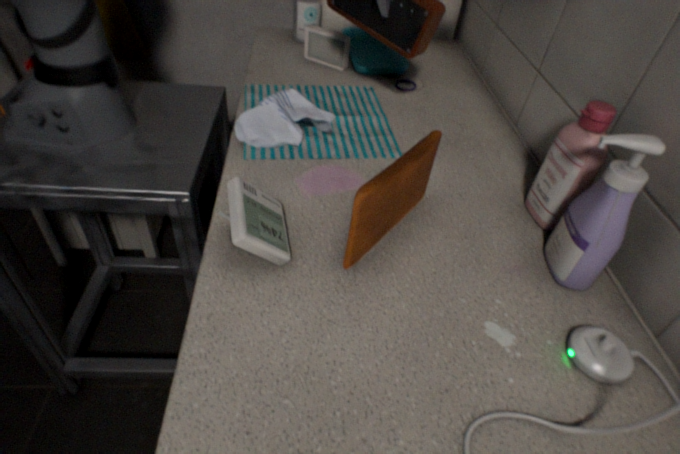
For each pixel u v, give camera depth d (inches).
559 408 15.14
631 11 19.41
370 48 37.21
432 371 15.75
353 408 14.50
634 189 16.28
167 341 52.45
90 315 48.84
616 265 19.83
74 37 27.31
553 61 25.27
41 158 29.96
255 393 14.58
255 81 31.18
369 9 22.90
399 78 33.69
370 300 17.83
